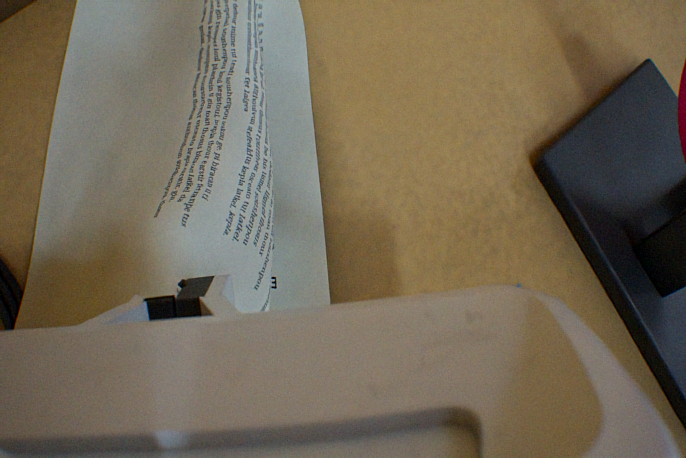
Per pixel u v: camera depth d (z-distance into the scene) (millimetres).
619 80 269
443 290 225
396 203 236
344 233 230
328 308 105
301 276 214
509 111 256
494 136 251
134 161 203
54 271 200
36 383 85
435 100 255
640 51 277
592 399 60
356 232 231
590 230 226
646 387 217
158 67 225
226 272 171
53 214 218
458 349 86
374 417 73
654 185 236
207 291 142
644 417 56
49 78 244
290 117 243
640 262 223
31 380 85
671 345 211
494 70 263
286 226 222
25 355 94
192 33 217
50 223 216
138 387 83
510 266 231
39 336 100
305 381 82
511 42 270
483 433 67
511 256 232
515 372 77
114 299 149
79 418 75
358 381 81
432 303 102
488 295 102
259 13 260
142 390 82
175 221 164
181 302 140
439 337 90
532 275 230
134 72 234
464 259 230
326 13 267
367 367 84
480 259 231
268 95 248
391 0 273
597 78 268
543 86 263
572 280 230
